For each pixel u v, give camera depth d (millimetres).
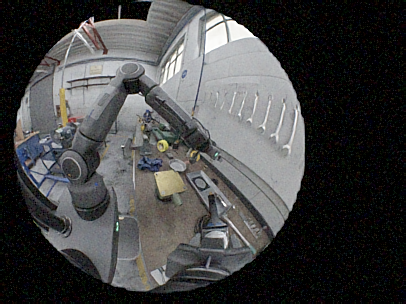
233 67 286
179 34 733
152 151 784
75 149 130
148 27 754
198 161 742
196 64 667
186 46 710
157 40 1383
